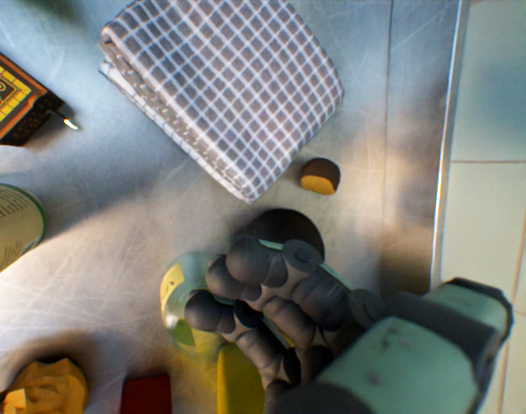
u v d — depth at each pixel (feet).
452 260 1.075
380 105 1.167
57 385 0.810
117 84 0.750
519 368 0.944
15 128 0.644
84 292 0.880
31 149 0.757
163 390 0.975
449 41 0.918
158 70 0.616
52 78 0.744
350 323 0.245
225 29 0.689
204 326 0.320
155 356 1.015
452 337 0.165
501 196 0.894
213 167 0.794
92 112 0.791
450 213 1.050
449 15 0.909
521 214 0.857
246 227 1.048
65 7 0.727
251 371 0.891
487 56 0.873
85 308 0.891
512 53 0.821
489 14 0.858
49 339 0.871
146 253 0.928
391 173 1.214
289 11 0.736
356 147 1.164
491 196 0.919
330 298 0.257
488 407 1.063
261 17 0.715
